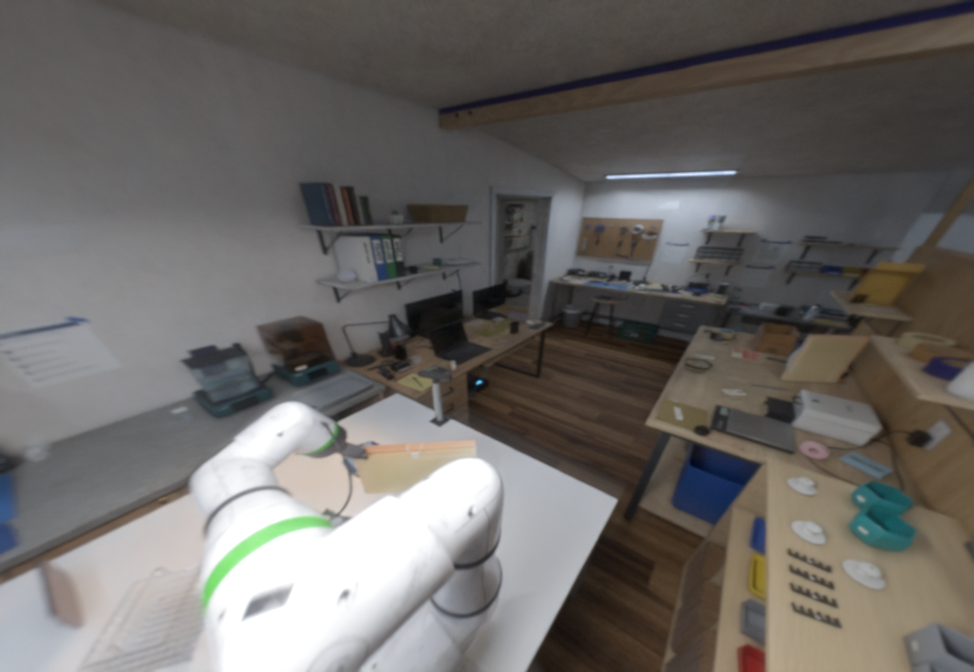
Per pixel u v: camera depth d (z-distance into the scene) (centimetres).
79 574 77.7
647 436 231.1
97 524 92.6
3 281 101.3
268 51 126.6
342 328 193.9
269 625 24.6
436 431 128.5
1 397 108.9
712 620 100.6
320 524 36.5
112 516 94.7
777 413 130.0
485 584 48.6
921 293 143.1
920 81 132.9
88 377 123.0
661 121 193.2
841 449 116.0
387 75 149.1
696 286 355.8
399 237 176.5
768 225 310.6
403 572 29.2
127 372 131.0
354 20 105.1
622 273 394.2
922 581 68.8
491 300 286.1
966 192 147.2
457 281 268.3
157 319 132.4
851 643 58.8
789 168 267.2
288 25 108.5
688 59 127.7
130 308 125.2
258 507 39.2
